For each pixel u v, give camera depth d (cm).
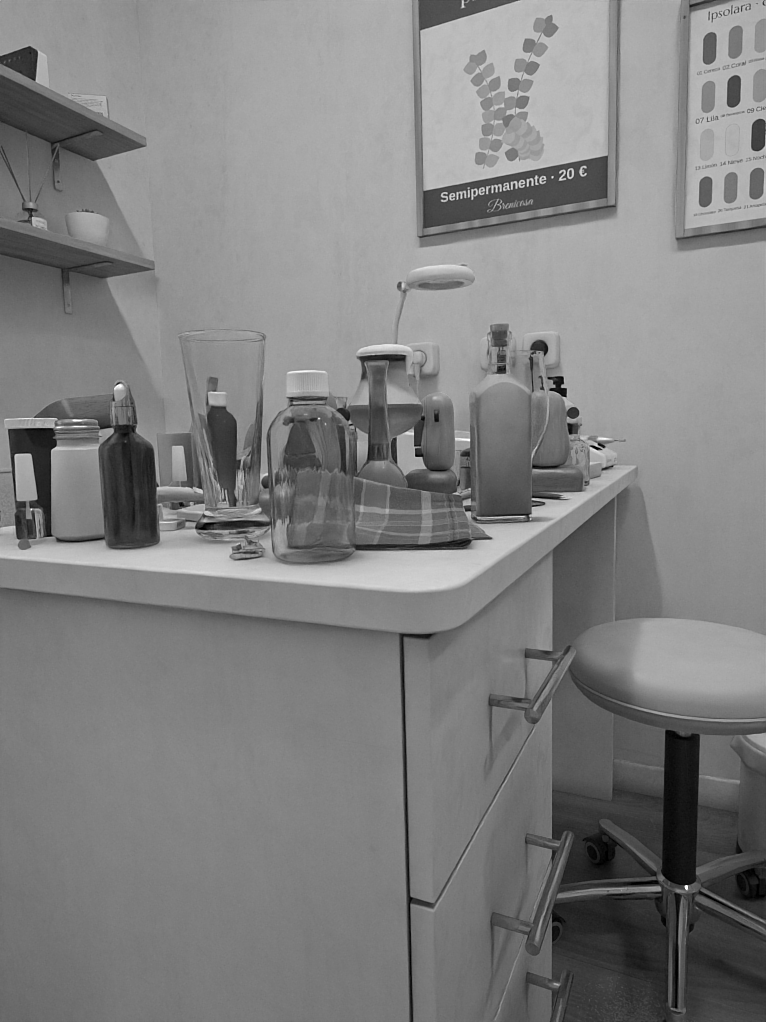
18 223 138.4
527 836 66.3
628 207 141.9
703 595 144.9
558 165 146.2
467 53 151.5
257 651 46.7
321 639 44.3
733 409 138.2
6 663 58.8
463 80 152.6
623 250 143.4
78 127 157.8
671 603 147.9
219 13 178.3
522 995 67.1
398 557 48.5
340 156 168.5
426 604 39.0
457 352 161.8
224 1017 52.5
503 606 56.6
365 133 165.0
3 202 155.2
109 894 56.7
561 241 148.5
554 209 146.7
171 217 193.2
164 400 202.7
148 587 47.7
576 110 143.3
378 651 42.5
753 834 125.9
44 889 60.4
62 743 56.9
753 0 127.7
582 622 150.0
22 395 160.8
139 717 52.5
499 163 151.4
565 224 147.7
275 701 46.5
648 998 100.0
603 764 151.9
